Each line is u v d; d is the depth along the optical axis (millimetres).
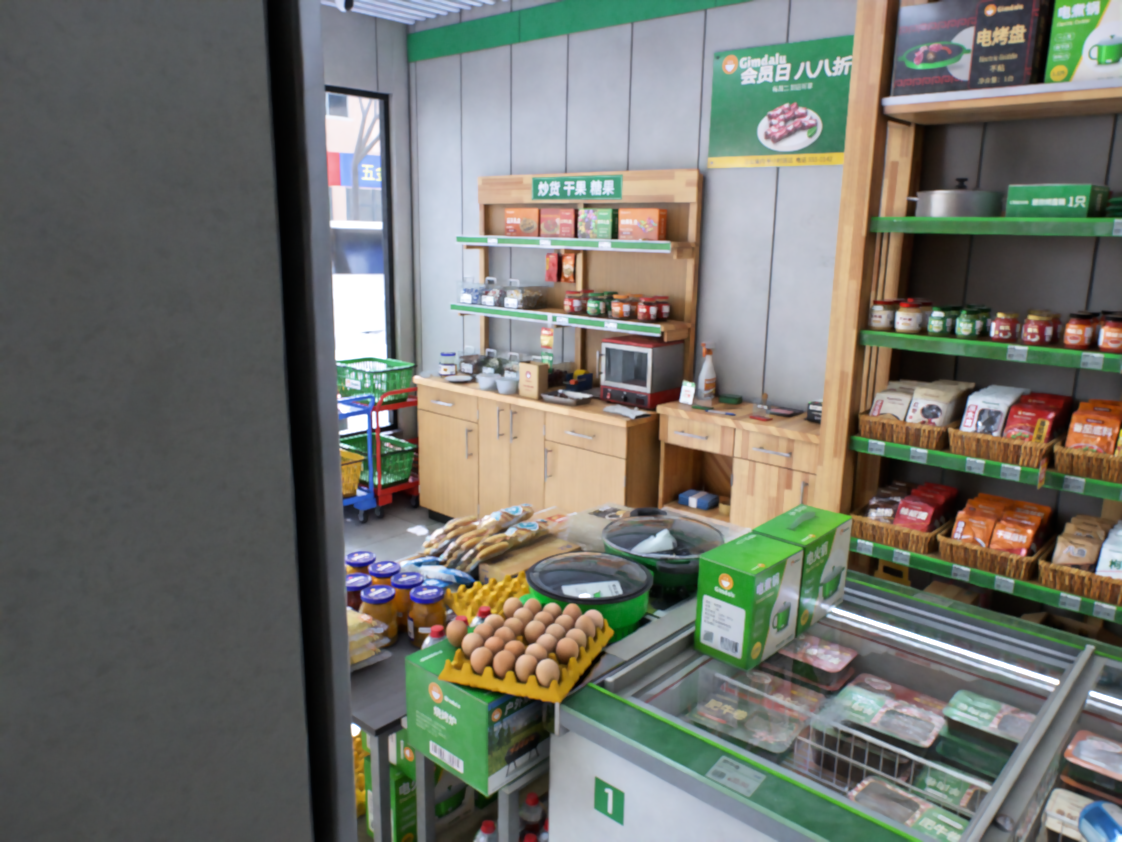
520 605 1826
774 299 3774
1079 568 2753
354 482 4768
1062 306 3026
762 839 1334
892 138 3213
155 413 191
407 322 5474
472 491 4555
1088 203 2572
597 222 4170
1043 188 2653
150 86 179
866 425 3112
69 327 175
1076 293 2990
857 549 3203
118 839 201
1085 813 1206
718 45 3766
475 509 4561
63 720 187
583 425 3941
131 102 177
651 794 1479
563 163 4468
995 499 3167
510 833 1695
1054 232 2608
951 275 3260
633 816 1518
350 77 4886
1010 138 3053
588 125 4319
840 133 3456
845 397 3111
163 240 186
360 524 4833
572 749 1599
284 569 223
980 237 3171
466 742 1620
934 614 1976
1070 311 3011
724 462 4060
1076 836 1501
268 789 230
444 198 5135
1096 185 2595
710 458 4110
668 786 1450
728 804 1330
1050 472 2720
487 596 2228
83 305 176
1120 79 2437
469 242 4693
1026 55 2616
